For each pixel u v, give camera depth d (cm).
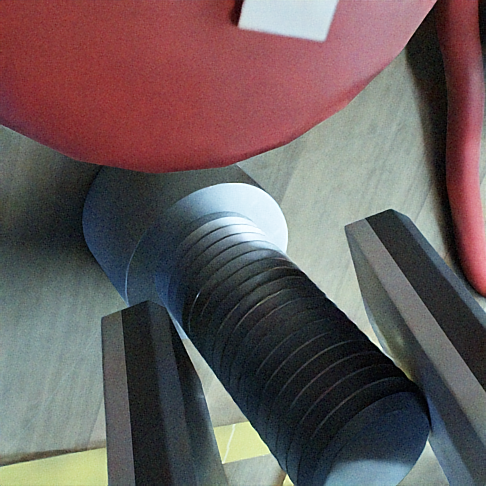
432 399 9.2
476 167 17.2
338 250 17.6
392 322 10.0
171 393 9.4
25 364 14.8
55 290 14.2
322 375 9.6
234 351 10.7
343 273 18.1
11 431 15.5
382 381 9.4
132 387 9.6
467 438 8.0
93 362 15.6
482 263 19.4
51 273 14.0
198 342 11.4
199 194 12.0
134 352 10.1
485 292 20.3
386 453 9.7
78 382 15.7
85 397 16.0
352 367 9.7
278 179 15.5
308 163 15.7
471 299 9.2
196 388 11.2
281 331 10.3
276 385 9.9
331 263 17.7
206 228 12.1
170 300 12.1
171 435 8.7
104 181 13.0
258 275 11.1
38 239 13.5
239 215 12.5
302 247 16.9
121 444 8.8
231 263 11.4
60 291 14.3
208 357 11.3
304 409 9.6
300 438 9.4
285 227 13.3
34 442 15.9
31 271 13.8
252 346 10.5
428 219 18.6
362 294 11.9
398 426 9.5
